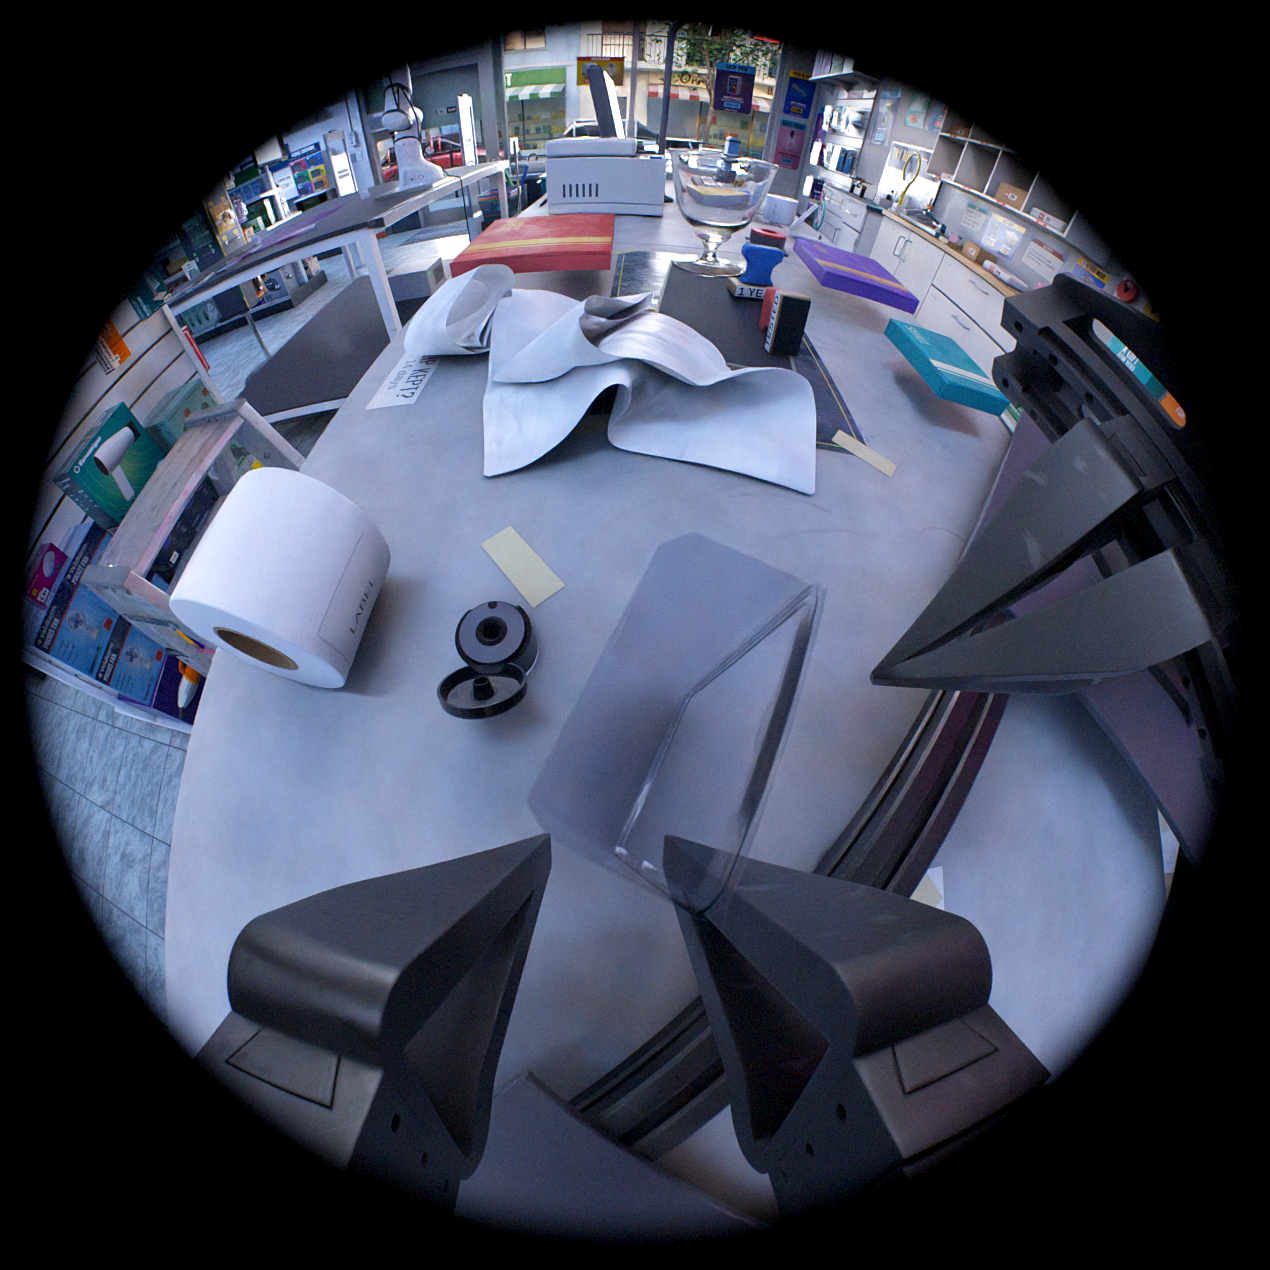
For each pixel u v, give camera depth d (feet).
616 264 1.377
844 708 0.609
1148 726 0.477
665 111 1.582
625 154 1.516
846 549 0.745
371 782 0.526
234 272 2.518
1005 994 0.391
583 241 0.996
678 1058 0.321
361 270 9.367
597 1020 0.410
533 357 0.777
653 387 0.911
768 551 0.730
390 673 0.599
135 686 2.220
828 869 0.471
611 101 1.581
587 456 0.813
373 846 0.487
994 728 0.496
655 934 0.466
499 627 0.566
